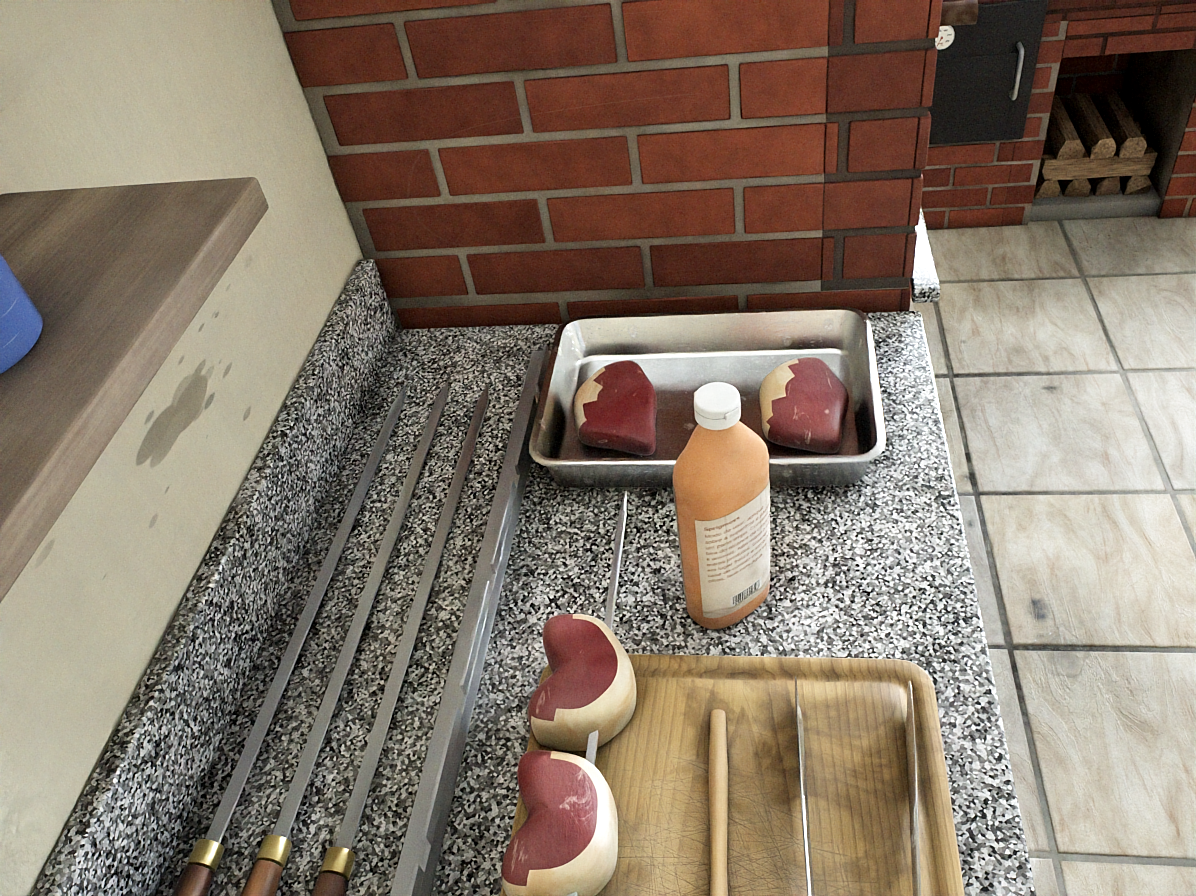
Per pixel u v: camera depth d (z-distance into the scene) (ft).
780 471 2.882
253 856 2.310
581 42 2.968
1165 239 8.384
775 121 3.095
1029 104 7.992
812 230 3.349
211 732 2.501
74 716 2.111
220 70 2.712
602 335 3.452
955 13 3.622
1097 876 4.748
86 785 2.144
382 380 3.581
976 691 2.388
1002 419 7.068
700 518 2.286
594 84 3.060
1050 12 7.478
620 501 2.995
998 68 7.745
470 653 2.512
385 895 2.204
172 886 2.281
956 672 2.432
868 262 3.421
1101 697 5.420
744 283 3.547
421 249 3.587
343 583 2.893
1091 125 8.522
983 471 6.730
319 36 3.041
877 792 2.155
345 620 2.791
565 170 3.286
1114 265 8.210
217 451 2.673
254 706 2.617
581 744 2.263
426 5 2.935
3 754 1.914
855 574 2.687
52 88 2.070
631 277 3.567
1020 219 8.740
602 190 3.335
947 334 7.827
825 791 2.172
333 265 3.403
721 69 2.984
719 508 2.266
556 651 2.330
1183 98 8.042
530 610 2.736
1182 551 6.050
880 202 3.246
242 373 2.806
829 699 2.334
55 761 2.053
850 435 3.068
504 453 3.215
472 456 3.224
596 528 2.927
